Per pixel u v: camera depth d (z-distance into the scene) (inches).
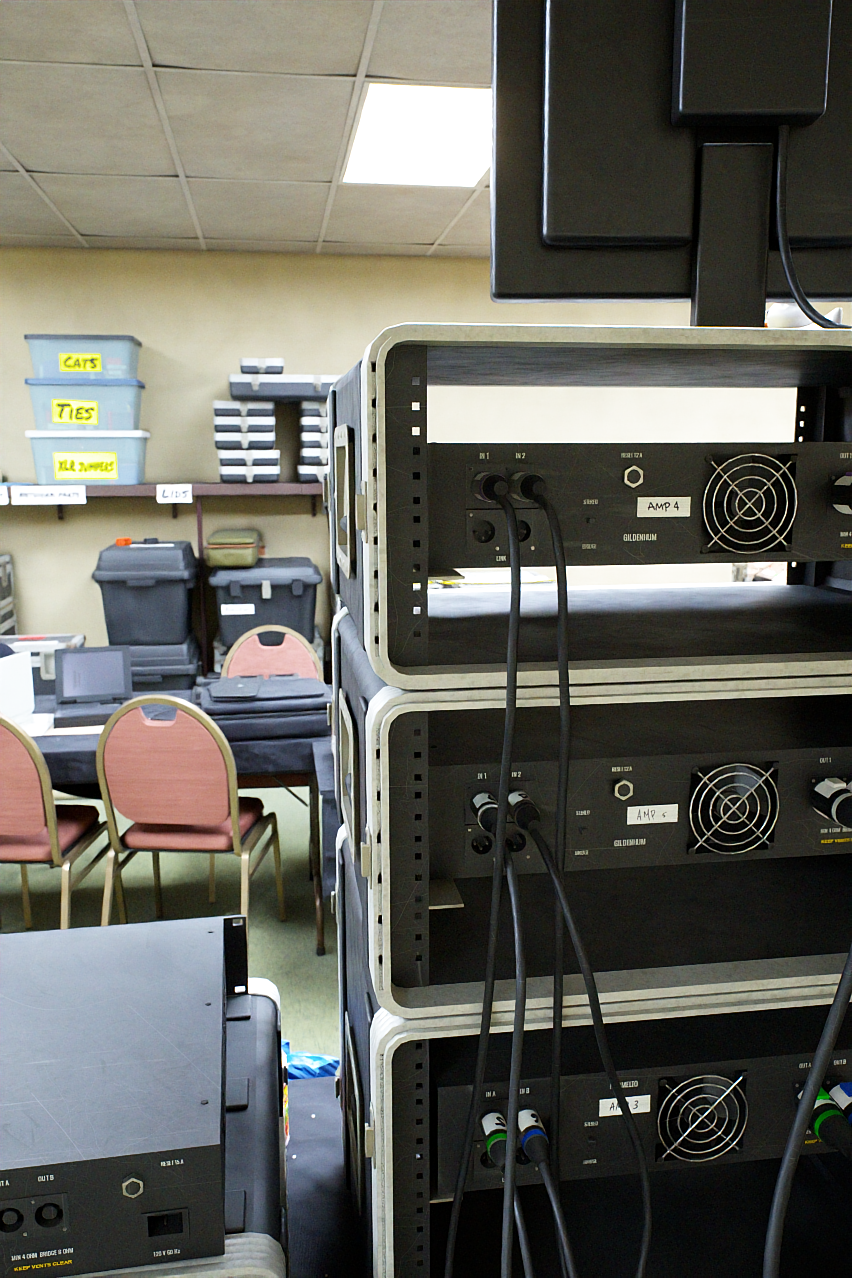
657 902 34.80
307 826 179.98
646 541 29.93
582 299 35.41
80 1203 28.42
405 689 26.87
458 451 28.69
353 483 31.48
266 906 148.08
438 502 28.85
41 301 220.21
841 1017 26.07
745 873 37.18
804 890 35.71
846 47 33.03
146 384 226.15
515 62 33.90
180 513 231.84
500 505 29.09
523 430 240.03
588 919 33.55
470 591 42.85
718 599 40.26
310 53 113.82
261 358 206.60
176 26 106.58
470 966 30.49
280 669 163.99
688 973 30.03
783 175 32.90
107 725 118.12
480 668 27.39
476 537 29.71
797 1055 31.87
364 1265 36.99
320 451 215.46
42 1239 28.39
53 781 121.75
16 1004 36.26
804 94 32.01
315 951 134.58
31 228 200.84
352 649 35.80
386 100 129.34
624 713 36.26
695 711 36.50
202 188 171.52
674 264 35.03
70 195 175.36
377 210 186.40
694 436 246.29
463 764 30.36
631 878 36.78
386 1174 28.97
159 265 222.44
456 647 30.42
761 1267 40.26
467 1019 28.79
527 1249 26.54
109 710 134.49
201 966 38.91
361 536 26.76
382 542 25.87
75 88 124.36
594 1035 32.94
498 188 34.58
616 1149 31.49
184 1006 36.09
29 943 40.80
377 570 26.21
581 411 241.28
